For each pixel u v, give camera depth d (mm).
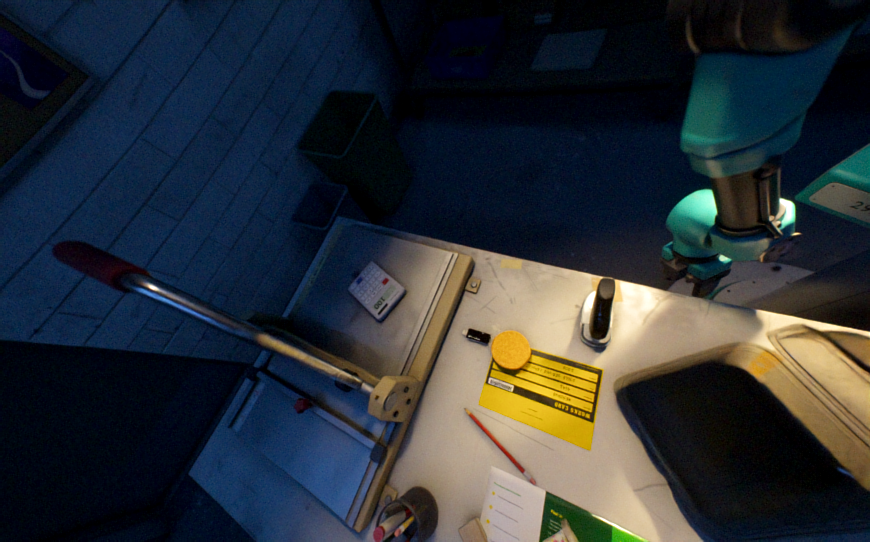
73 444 1364
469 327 682
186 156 1241
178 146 1215
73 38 987
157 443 1617
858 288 729
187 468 1759
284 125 1530
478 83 1801
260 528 679
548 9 1701
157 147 1172
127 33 1062
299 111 1578
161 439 1626
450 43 1995
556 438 555
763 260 480
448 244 782
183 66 1179
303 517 656
